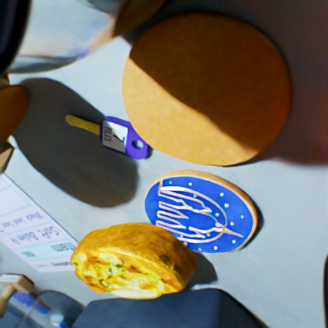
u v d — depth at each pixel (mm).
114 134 186
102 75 164
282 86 126
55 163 235
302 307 245
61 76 175
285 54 125
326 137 142
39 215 301
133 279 249
